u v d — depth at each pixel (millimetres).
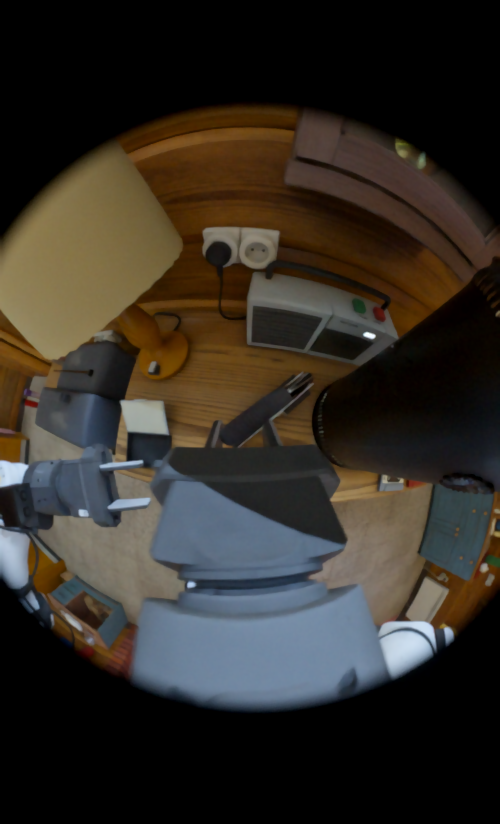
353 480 299
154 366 294
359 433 175
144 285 99
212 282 288
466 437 50
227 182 89
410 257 133
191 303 356
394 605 677
